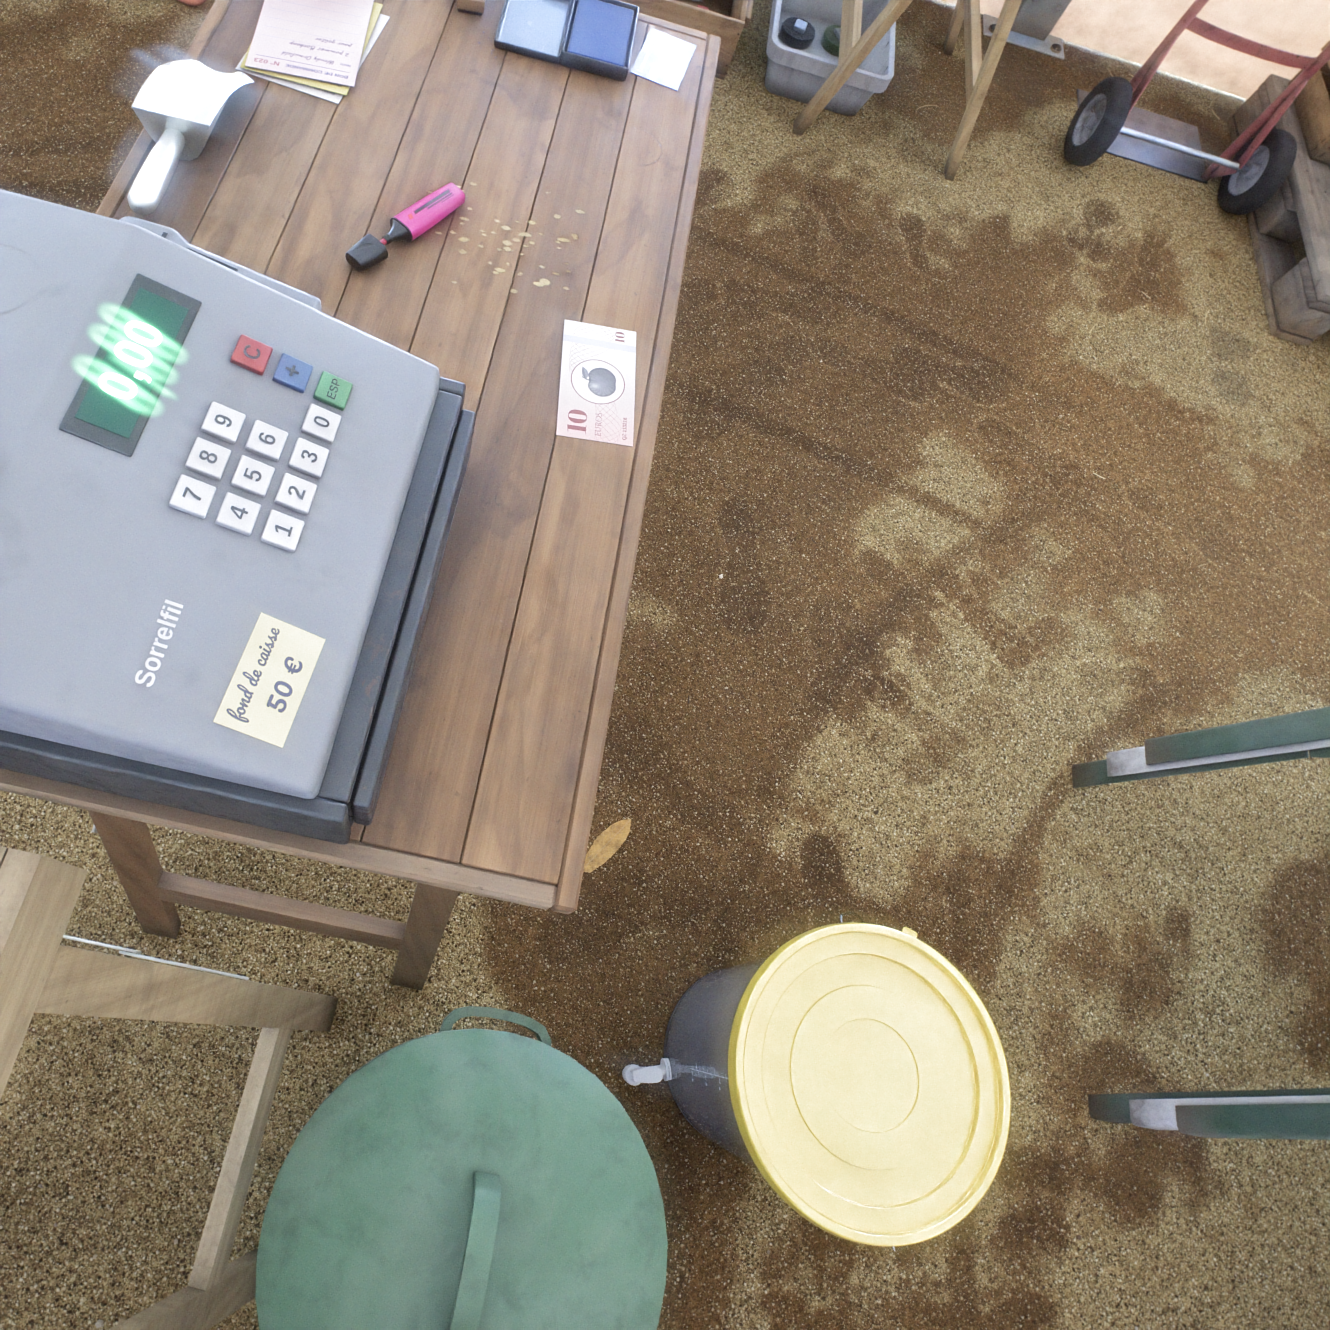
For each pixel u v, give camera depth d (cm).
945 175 217.0
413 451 60.6
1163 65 250.6
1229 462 196.8
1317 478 199.7
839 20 231.8
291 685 52.0
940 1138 97.2
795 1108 95.9
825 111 219.6
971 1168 95.9
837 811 149.5
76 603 48.1
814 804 149.3
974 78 202.5
